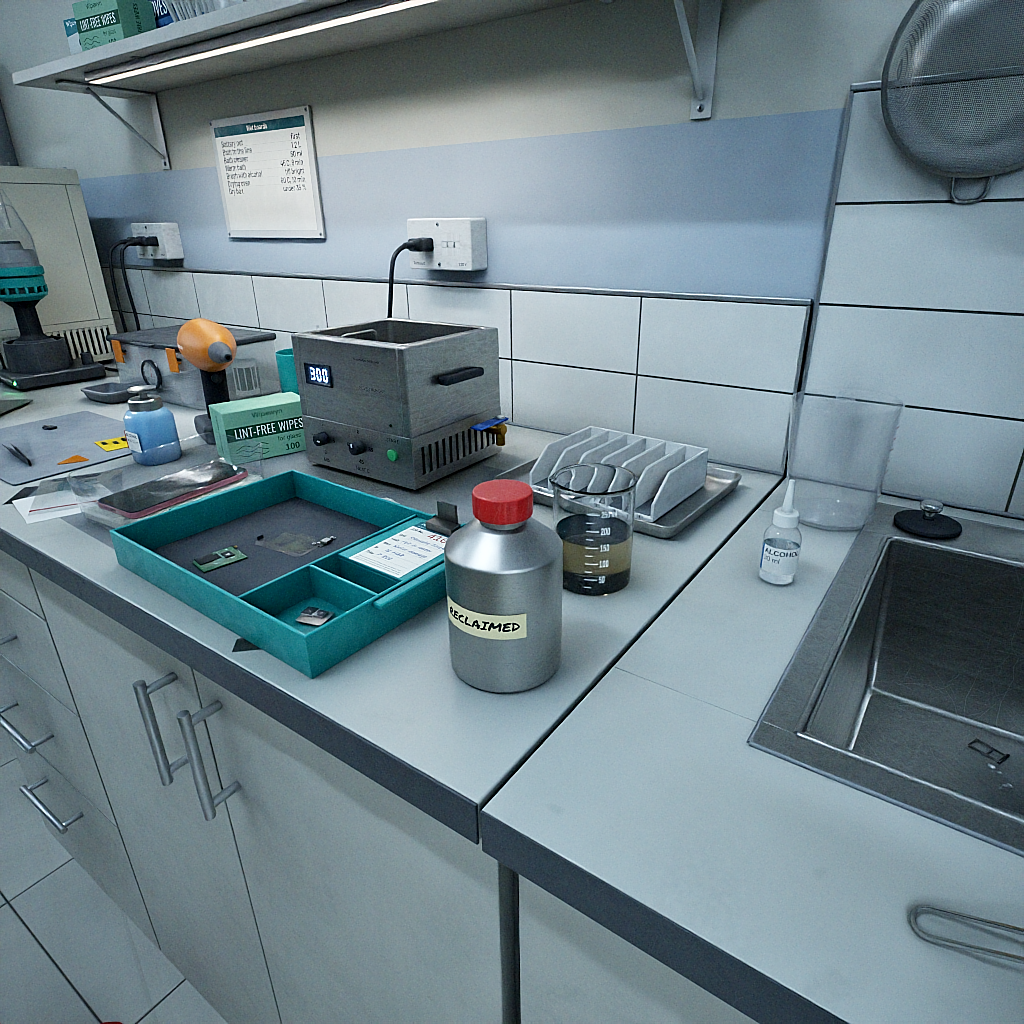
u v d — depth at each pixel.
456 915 0.478
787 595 0.561
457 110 0.918
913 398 0.711
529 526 0.432
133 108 1.333
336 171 1.081
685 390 0.855
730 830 0.347
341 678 0.467
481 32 0.861
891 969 0.283
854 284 0.707
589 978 0.409
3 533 0.702
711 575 0.594
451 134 0.936
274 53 0.990
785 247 0.741
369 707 0.439
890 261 0.682
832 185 0.696
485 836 0.367
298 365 0.816
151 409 0.865
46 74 1.115
